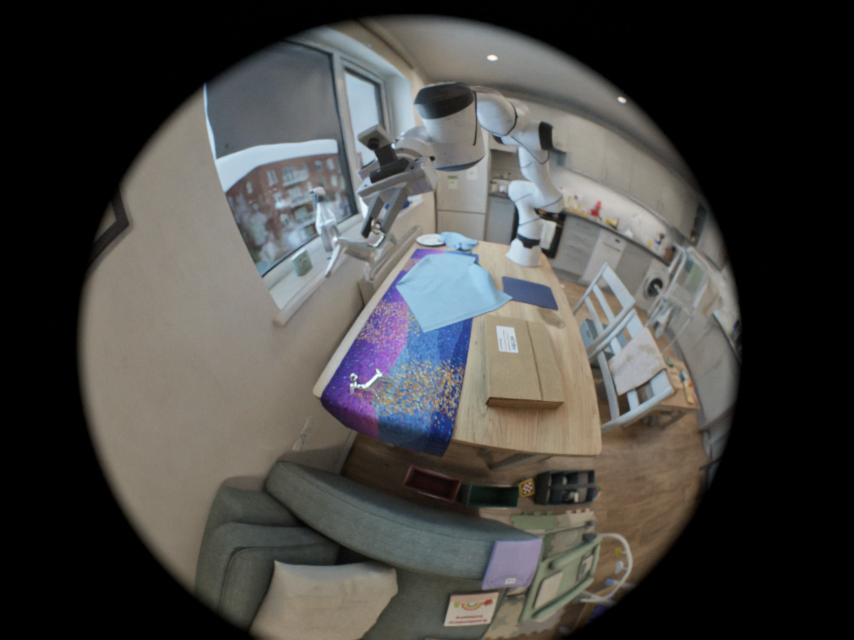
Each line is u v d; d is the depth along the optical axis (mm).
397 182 213
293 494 388
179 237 159
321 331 687
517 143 326
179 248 169
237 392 374
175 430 191
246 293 366
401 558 283
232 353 354
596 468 707
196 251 209
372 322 599
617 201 1139
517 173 1612
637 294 1483
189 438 224
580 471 669
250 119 193
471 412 393
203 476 235
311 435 685
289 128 345
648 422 715
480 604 202
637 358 354
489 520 512
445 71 563
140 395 117
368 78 438
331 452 855
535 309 583
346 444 973
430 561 273
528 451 320
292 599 93
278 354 506
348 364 503
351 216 934
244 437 390
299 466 494
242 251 321
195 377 256
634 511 369
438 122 173
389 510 404
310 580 148
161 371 173
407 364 488
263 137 284
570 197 1324
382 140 172
